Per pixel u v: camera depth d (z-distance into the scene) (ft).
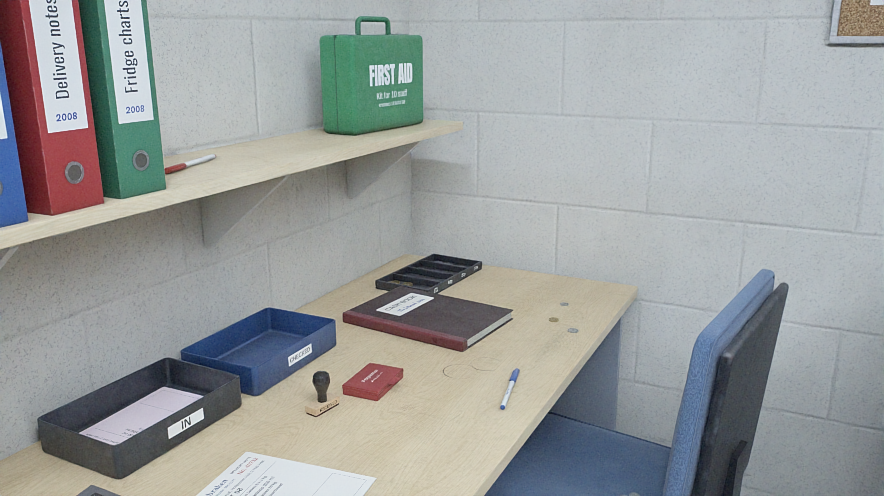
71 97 2.903
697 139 5.734
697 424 3.756
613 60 5.868
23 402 3.697
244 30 4.761
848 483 5.860
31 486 3.395
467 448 3.693
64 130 2.891
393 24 6.340
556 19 5.988
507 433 3.830
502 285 6.078
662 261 6.085
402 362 4.662
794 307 5.719
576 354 4.769
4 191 2.708
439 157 6.756
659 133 5.849
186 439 3.767
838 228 5.451
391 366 4.462
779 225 5.624
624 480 4.961
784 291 4.511
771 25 5.323
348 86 5.018
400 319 5.161
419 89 5.681
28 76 2.751
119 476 3.430
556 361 4.668
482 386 4.341
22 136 2.844
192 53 4.399
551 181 6.340
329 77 5.080
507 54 6.239
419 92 5.686
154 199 3.272
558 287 6.026
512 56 6.224
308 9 5.306
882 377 5.564
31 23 2.720
